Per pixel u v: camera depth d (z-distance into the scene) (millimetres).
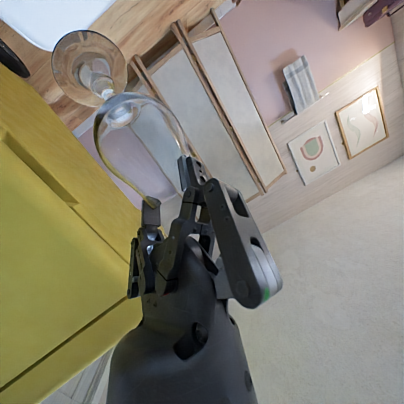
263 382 761
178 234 75
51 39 257
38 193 267
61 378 333
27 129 383
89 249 297
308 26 1156
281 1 1108
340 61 1230
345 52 1213
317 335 789
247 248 51
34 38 246
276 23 1146
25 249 266
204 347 53
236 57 1204
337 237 1170
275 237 1550
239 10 1118
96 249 307
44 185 290
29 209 256
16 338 294
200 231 85
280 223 1678
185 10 970
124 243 445
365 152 1462
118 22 797
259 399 722
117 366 56
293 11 1127
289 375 731
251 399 55
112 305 342
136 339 69
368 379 604
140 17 841
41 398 337
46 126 521
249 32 1158
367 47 1206
